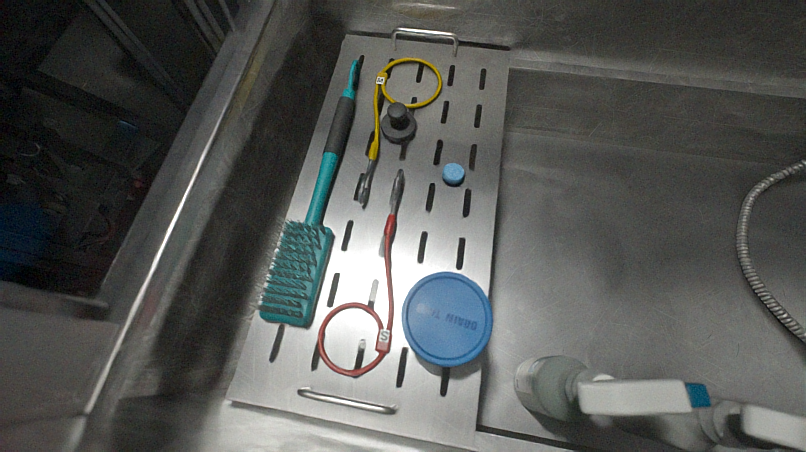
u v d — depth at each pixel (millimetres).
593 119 624
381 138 470
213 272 386
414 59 513
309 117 573
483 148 459
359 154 462
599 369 523
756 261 575
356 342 374
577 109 609
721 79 508
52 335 205
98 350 235
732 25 437
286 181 526
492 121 475
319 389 359
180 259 333
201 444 216
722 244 587
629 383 279
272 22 371
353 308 388
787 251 580
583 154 660
